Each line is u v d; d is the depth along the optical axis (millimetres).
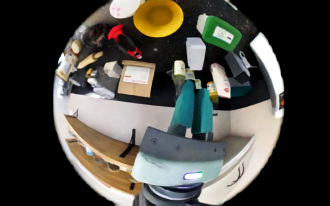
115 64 279
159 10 70
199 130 71
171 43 213
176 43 211
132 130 398
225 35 66
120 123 397
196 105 104
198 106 97
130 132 395
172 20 108
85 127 246
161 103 468
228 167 96
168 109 480
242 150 123
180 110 67
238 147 212
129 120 416
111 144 259
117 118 401
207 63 290
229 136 499
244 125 344
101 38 102
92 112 353
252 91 279
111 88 432
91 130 276
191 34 159
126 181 165
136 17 66
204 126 66
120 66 333
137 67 339
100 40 109
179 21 91
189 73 312
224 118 541
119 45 174
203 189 51
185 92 80
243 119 374
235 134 427
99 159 167
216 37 84
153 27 128
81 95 341
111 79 450
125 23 93
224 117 544
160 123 447
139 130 410
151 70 365
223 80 240
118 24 84
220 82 246
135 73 339
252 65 140
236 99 492
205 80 448
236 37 51
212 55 231
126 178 196
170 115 471
